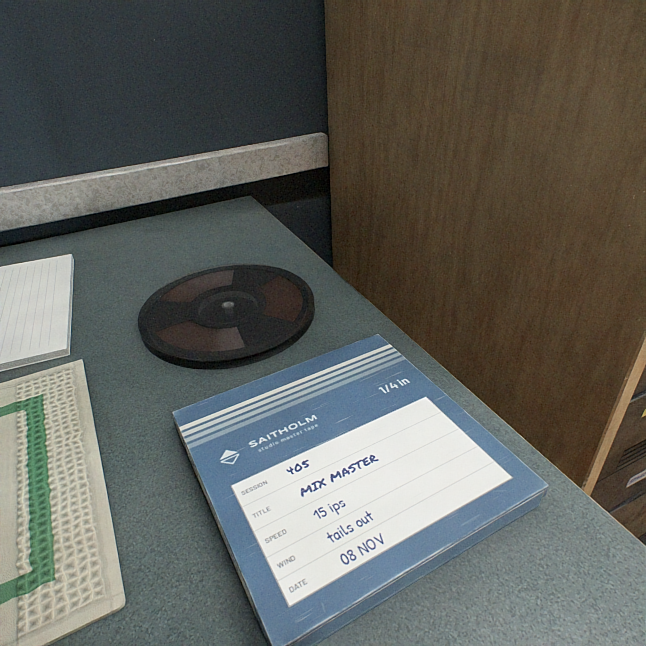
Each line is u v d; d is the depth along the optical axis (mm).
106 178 691
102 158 699
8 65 606
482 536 305
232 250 643
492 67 479
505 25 454
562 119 429
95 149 690
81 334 505
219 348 462
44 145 661
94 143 686
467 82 512
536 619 272
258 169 782
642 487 665
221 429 366
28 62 613
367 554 284
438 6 519
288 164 801
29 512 336
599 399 481
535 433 575
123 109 681
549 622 271
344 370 414
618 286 428
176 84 695
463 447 343
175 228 706
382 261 772
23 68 614
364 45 652
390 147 665
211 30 682
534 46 434
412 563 279
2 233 690
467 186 555
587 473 523
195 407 386
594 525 314
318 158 819
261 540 294
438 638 266
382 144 680
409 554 283
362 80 679
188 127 729
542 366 534
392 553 284
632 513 691
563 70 416
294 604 264
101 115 673
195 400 420
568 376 506
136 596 291
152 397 425
